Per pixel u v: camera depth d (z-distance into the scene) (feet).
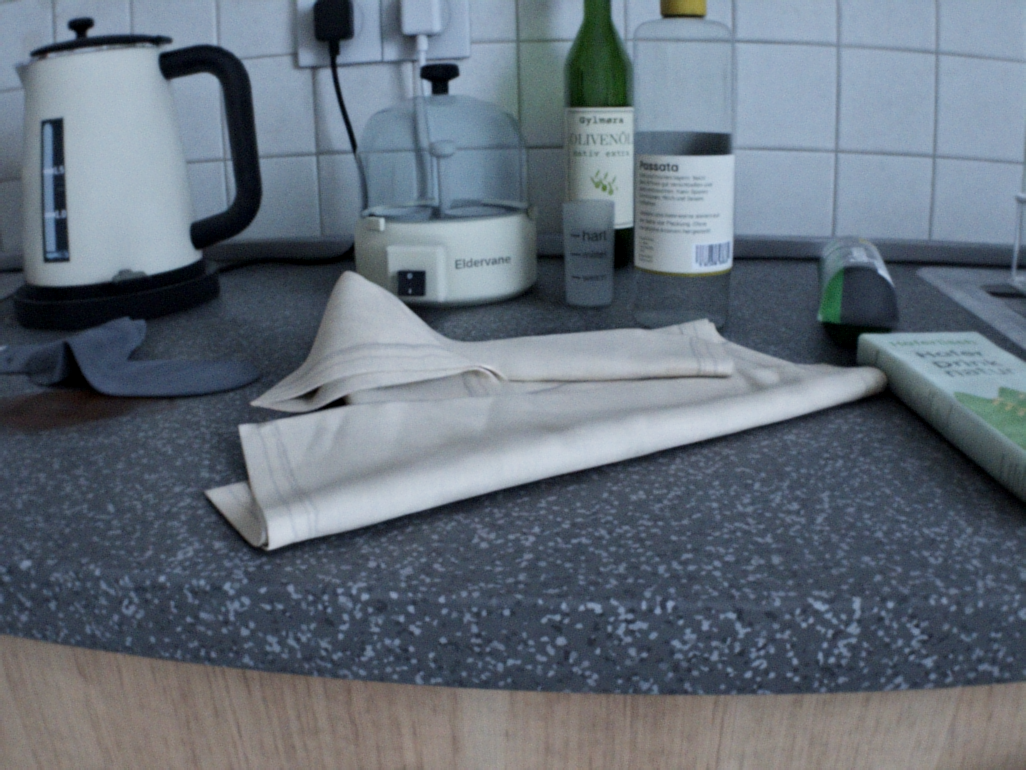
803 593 0.930
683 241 1.859
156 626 1.013
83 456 1.335
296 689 1.175
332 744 1.199
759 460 1.274
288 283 2.547
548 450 1.202
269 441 1.317
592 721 1.138
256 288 2.499
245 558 1.033
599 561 1.017
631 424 1.275
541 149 2.762
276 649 1.001
